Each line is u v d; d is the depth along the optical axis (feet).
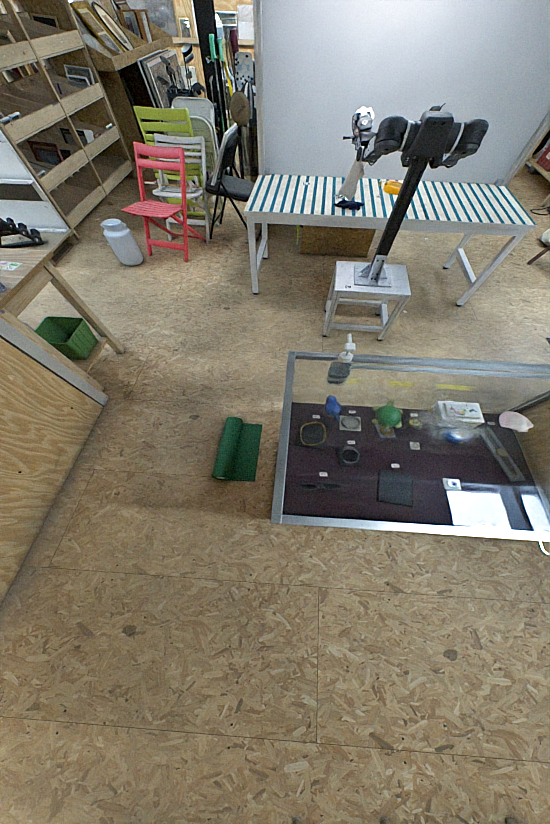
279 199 5.911
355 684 3.497
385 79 5.111
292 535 4.417
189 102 8.806
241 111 9.449
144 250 8.876
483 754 3.194
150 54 10.796
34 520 4.284
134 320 7.092
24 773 3.078
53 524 4.462
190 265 8.453
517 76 4.955
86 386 5.105
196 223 8.773
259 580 4.084
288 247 9.079
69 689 3.442
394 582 4.091
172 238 9.297
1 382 3.572
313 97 5.400
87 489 4.770
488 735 3.275
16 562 4.051
